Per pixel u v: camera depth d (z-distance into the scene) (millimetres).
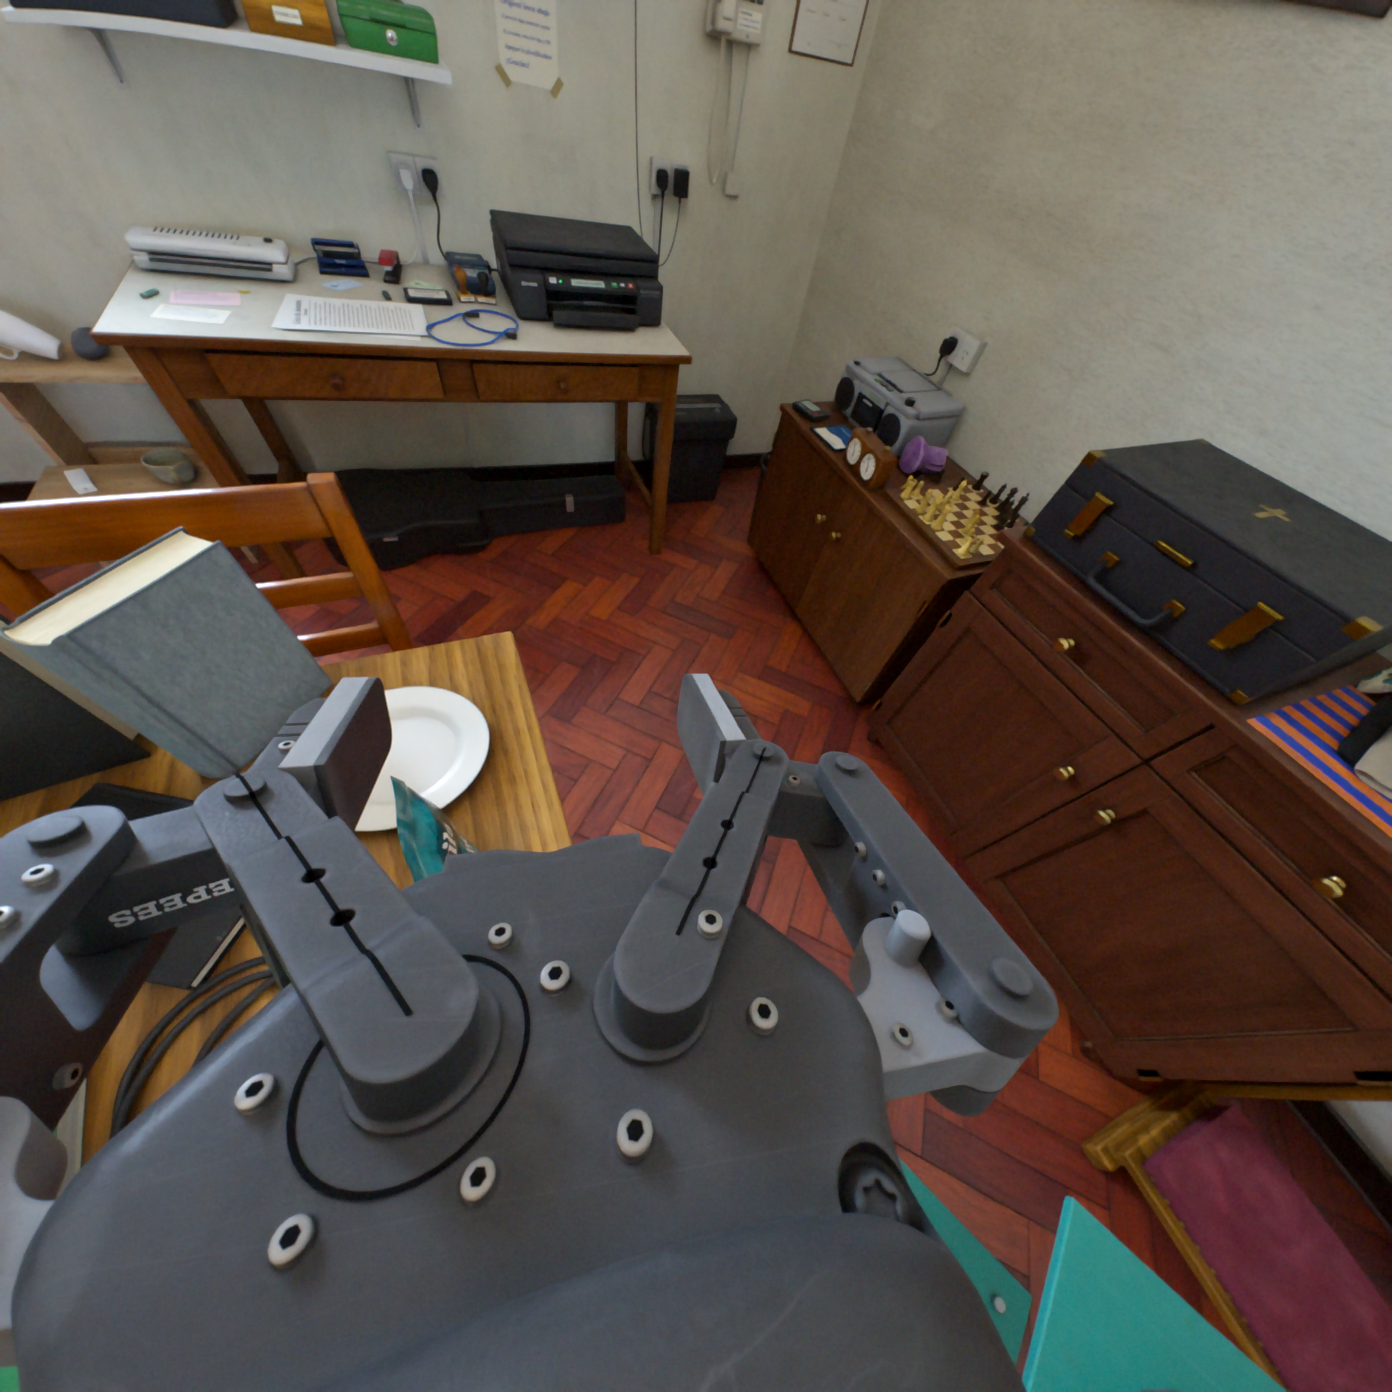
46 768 511
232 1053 55
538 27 1341
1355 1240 1052
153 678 453
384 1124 51
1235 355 1009
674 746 1508
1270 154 924
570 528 2080
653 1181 50
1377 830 673
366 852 71
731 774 105
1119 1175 1058
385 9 1126
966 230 1430
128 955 79
